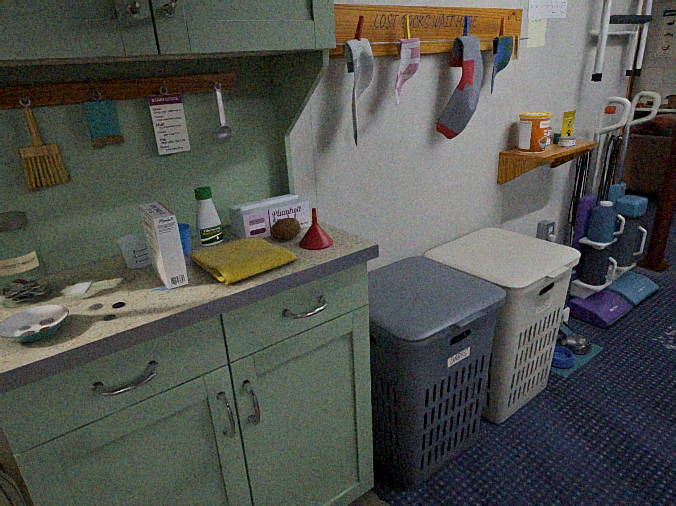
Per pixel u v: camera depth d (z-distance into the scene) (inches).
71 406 31.62
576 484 59.26
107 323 32.40
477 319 52.39
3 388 27.83
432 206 71.03
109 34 29.81
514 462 62.94
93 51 29.55
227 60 45.58
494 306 55.73
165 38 31.83
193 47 33.09
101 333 31.18
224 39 34.23
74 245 41.93
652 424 67.94
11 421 29.59
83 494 34.26
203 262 39.53
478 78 63.23
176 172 45.62
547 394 75.02
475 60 61.96
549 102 82.25
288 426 45.11
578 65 84.56
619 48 91.72
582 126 91.49
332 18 39.08
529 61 75.52
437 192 70.83
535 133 73.19
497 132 75.64
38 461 31.31
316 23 38.33
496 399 67.74
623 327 91.71
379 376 56.43
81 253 42.47
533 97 78.94
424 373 52.43
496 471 61.74
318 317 43.07
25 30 27.24
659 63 247.99
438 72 63.96
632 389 75.07
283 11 36.67
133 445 35.61
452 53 62.10
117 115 41.11
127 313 33.59
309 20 37.90
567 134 82.23
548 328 69.12
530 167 73.68
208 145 46.79
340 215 60.52
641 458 62.46
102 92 39.37
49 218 40.15
